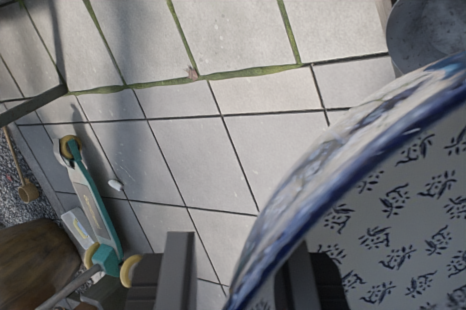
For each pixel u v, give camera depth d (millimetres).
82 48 1564
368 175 98
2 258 2169
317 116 1146
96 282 2236
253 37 1145
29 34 1705
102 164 1850
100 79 1589
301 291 114
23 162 2267
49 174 2163
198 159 1491
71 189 2109
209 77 1292
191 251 125
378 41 971
